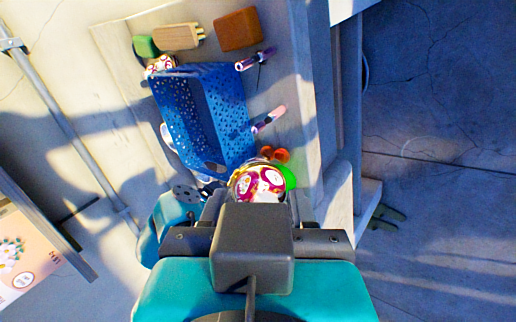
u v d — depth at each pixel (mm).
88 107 721
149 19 663
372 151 1417
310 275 108
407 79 1124
